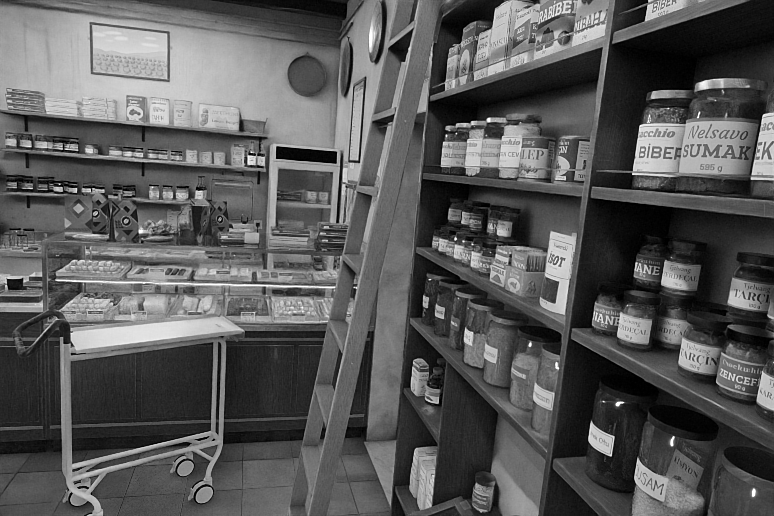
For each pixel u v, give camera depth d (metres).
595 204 1.043
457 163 1.826
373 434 3.638
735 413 0.717
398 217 3.413
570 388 1.105
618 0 0.981
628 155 1.042
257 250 3.248
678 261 0.958
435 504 1.792
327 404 1.855
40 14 4.696
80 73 4.847
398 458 2.222
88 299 3.238
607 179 1.040
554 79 1.368
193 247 3.155
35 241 4.966
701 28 0.854
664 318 0.972
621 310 1.012
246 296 3.904
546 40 1.273
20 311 2.985
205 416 3.358
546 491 1.136
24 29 4.686
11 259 4.442
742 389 0.747
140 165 5.099
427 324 2.024
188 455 3.075
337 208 5.162
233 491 2.976
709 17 0.798
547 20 1.272
